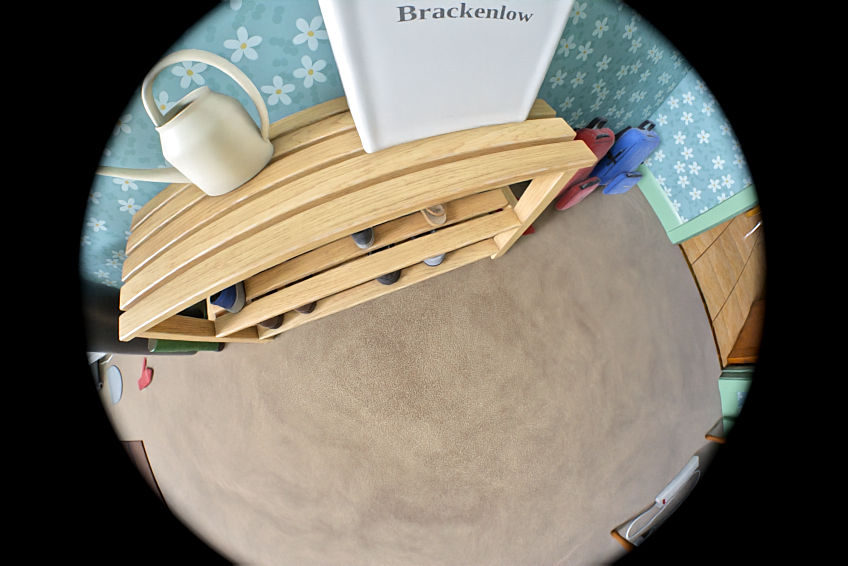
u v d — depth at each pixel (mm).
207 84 188
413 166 265
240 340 484
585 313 644
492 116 267
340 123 288
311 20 183
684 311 635
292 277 424
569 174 302
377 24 122
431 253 437
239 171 237
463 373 602
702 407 510
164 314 210
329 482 503
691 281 672
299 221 240
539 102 310
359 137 277
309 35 203
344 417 564
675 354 589
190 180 224
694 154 481
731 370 488
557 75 385
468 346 622
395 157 265
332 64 261
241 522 421
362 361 610
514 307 652
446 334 632
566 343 619
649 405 543
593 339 620
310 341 624
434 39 148
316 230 236
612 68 361
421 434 554
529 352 615
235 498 453
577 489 479
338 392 584
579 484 484
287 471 505
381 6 108
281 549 402
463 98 227
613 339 617
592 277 678
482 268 686
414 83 191
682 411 519
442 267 597
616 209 760
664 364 581
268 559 376
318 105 305
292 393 579
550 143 298
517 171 260
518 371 600
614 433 527
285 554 396
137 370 555
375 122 224
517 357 611
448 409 574
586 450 519
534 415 562
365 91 182
